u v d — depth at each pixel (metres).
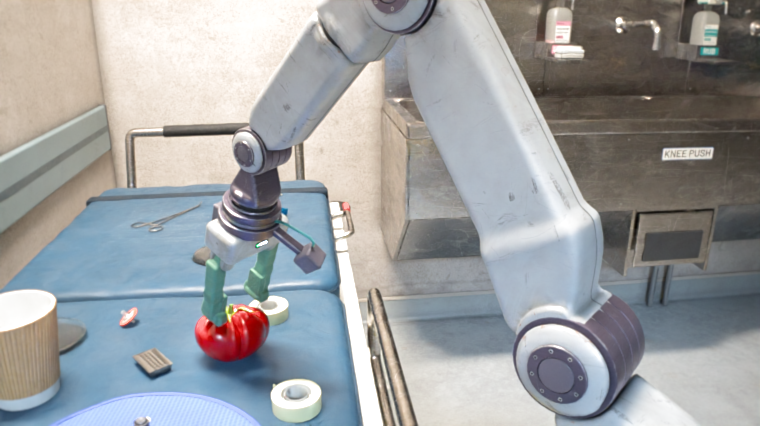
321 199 1.404
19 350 0.624
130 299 0.922
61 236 1.179
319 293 0.941
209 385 0.708
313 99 0.525
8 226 1.265
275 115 0.558
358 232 2.284
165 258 1.068
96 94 1.921
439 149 0.447
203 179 2.137
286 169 2.166
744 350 2.184
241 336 0.726
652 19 2.076
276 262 1.053
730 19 2.113
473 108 0.418
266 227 0.643
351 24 0.470
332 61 0.497
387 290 2.382
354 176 2.208
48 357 0.658
